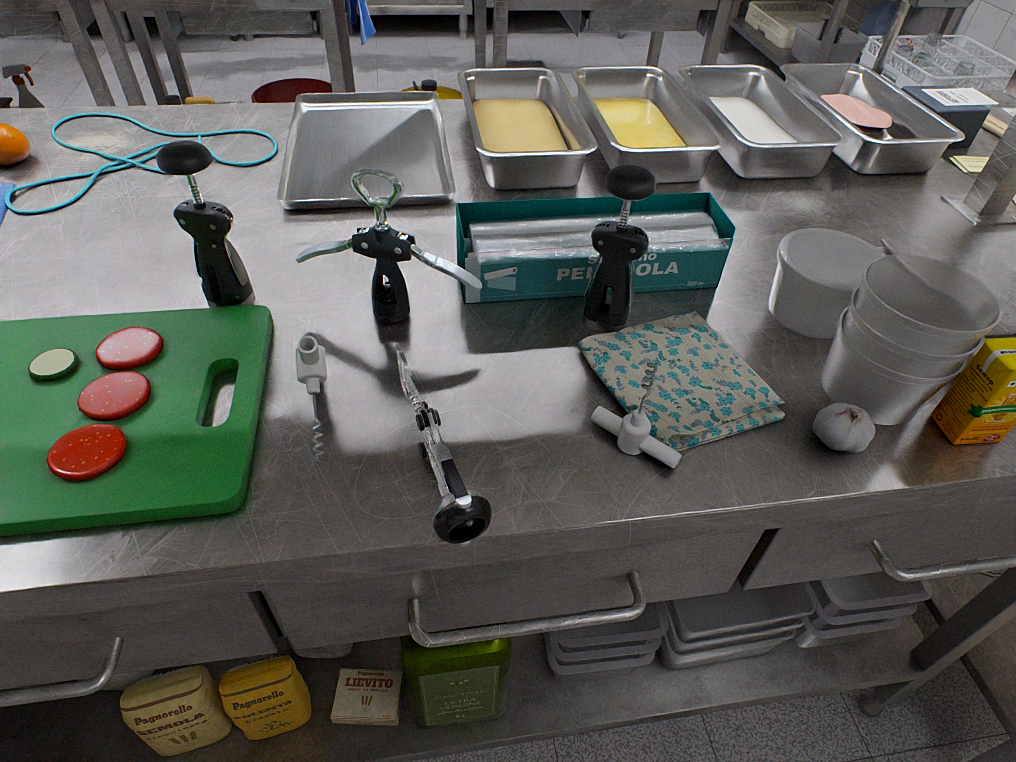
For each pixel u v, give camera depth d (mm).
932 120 1041
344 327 716
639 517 557
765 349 718
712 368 680
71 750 991
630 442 592
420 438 608
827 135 999
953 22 3085
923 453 621
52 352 634
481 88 1117
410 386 595
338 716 1013
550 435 618
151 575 502
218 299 738
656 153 927
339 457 589
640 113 1116
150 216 857
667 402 642
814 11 3926
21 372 623
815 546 674
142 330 660
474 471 584
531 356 695
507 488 572
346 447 597
